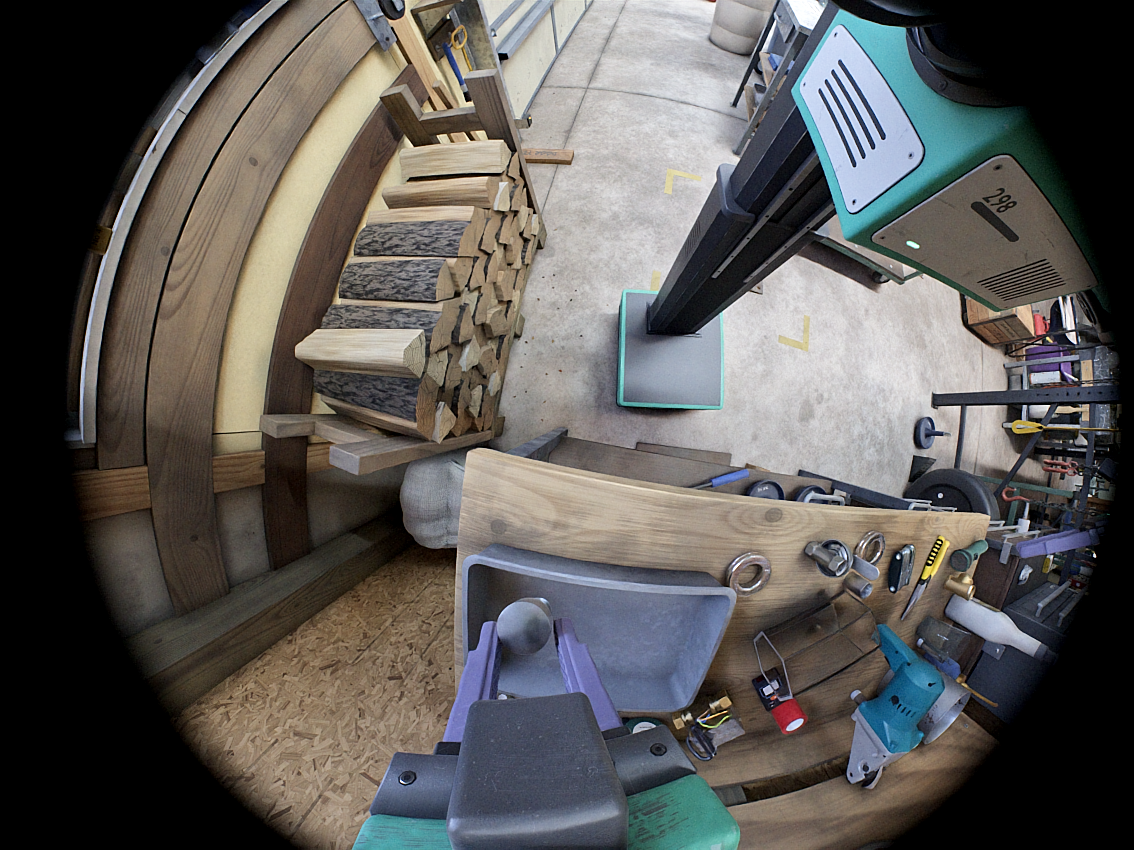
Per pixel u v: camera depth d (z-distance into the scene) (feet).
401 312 1.849
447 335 2.025
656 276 3.910
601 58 3.986
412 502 2.503
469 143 1.910
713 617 0.947
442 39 1.573
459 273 1.988
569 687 0.280
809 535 1.064
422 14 1.159
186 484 0.790
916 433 3.717
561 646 0.375
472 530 1.091
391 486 3.412
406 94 1.411
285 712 0.692
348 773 0.579
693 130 3.928
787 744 0.903
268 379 1.462
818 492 2.942
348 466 1.305
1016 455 3.653
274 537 1.507
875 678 1.032
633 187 3.933
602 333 3.917
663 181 3.926
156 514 0.560
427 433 2.051
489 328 2.795
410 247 1.859
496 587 1.077
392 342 1.629
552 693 0.921
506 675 0.972
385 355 1.569
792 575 1.063
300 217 1.364
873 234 0.330
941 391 3.780
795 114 0.518
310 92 0.859
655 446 3.831
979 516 1.031
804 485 3.079
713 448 3.875
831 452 3.835
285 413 1.642
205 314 0.843
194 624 0.593
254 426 1.386
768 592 1.065
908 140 0.181
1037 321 3.078
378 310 1.847
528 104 3.864
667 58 3.961
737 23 3.070
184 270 0.632
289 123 0.865
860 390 3.832
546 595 1.073
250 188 0.851
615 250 3.926
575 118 3.986
